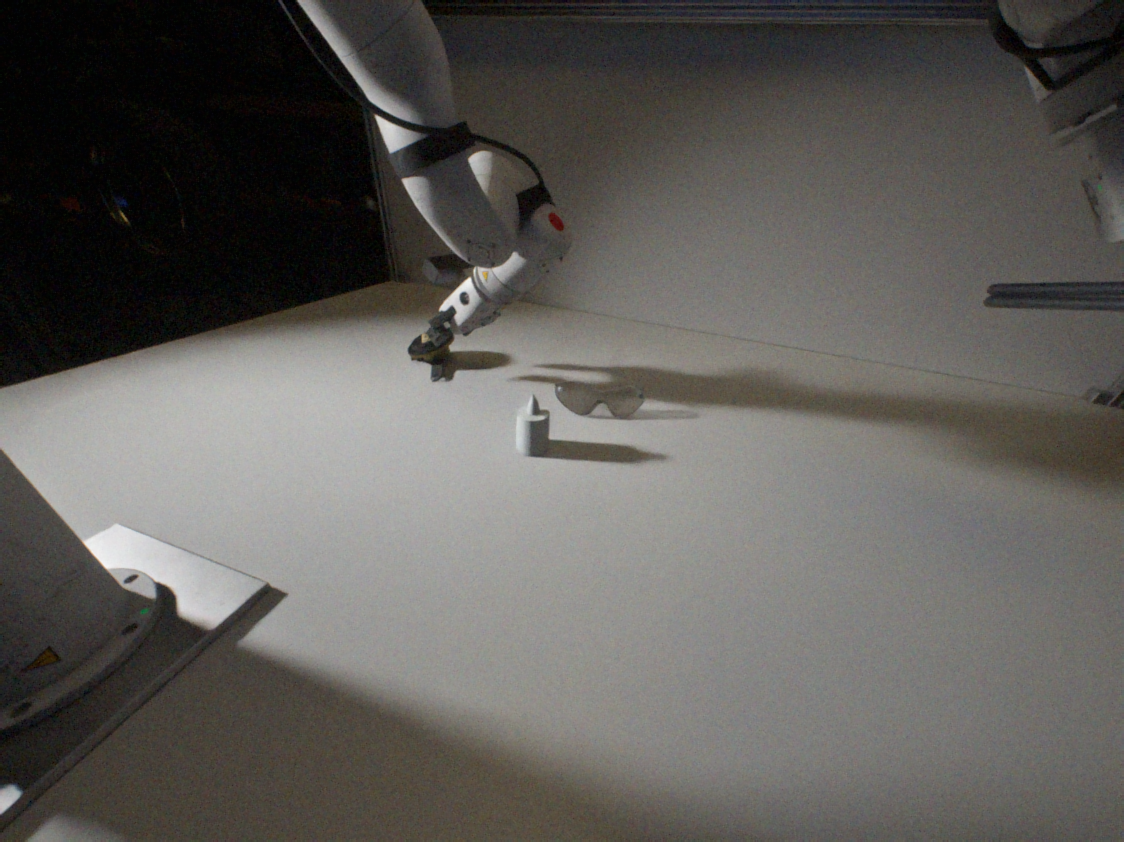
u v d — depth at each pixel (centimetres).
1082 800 26.7
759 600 37.7
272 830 22.4
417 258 121.4
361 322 91.9
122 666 27.8
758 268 95.5
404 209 114.8
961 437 68.6
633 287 106.5
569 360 83.1
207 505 42.0
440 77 34.0
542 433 52.4
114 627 28.7
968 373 93.3
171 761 24.5
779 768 26.8
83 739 24.3
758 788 25.8
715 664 32.3
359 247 197.3
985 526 49.4
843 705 30.5
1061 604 40.2
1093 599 41.1
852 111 77.4
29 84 181.1
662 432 61.9
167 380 62.9
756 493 51.2
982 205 78.5
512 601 35.5
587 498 47.8
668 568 40.0
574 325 102.9
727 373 84.2
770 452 59.6
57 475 43.8
